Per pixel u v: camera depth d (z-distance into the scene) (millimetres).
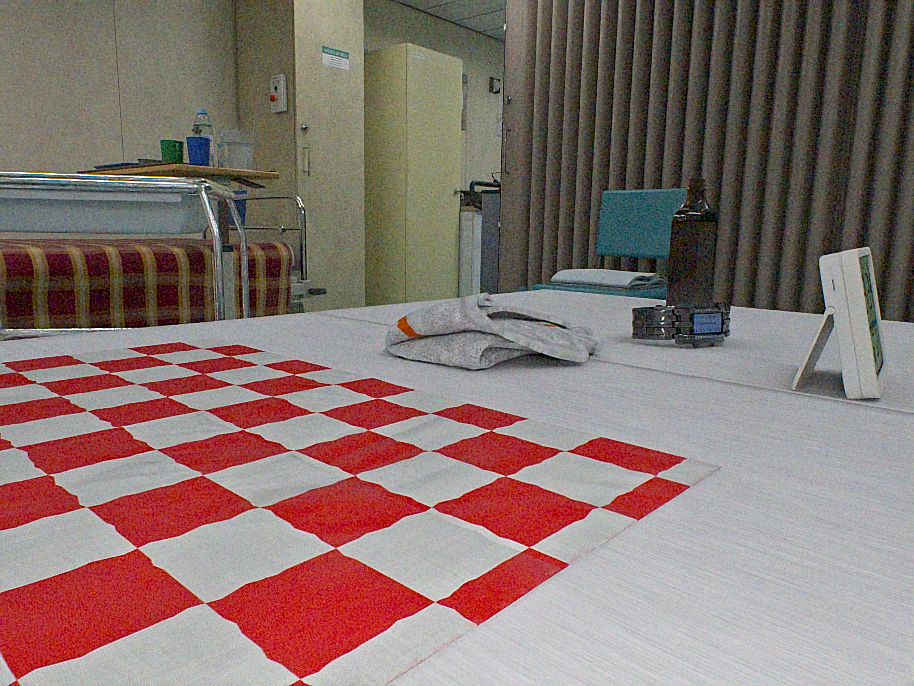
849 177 2193
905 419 339
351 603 163
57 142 2919
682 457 272
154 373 405
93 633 149
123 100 3103
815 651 149
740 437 304
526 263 3101
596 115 2743
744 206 2403
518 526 206
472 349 427
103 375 397
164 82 3235
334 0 3312
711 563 187
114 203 1440
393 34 4069
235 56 3496
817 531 208
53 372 403
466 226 4129
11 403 334
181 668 138
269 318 660
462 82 4402
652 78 2570
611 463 263
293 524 205
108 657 141
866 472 262
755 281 2445
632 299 903
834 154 2229
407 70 3674
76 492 226
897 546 199
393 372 425
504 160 3114
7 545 188
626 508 221
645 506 223
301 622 154
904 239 2099
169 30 3222
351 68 3443
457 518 211
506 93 3109
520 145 3002
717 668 142
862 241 2212
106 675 135
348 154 3499
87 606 159
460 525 206
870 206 2170
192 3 3290
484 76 4761
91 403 336
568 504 223
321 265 3456
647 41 2594
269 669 138
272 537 196
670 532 206
